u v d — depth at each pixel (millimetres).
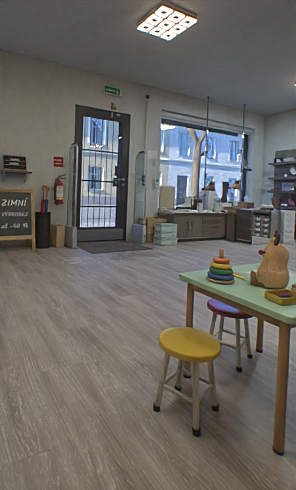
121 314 1987
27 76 4172
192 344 1092
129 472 868
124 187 5011
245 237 5229
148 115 5177
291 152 6133
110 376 1315
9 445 944
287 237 5354
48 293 2339
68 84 4462
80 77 4548
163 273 3056
